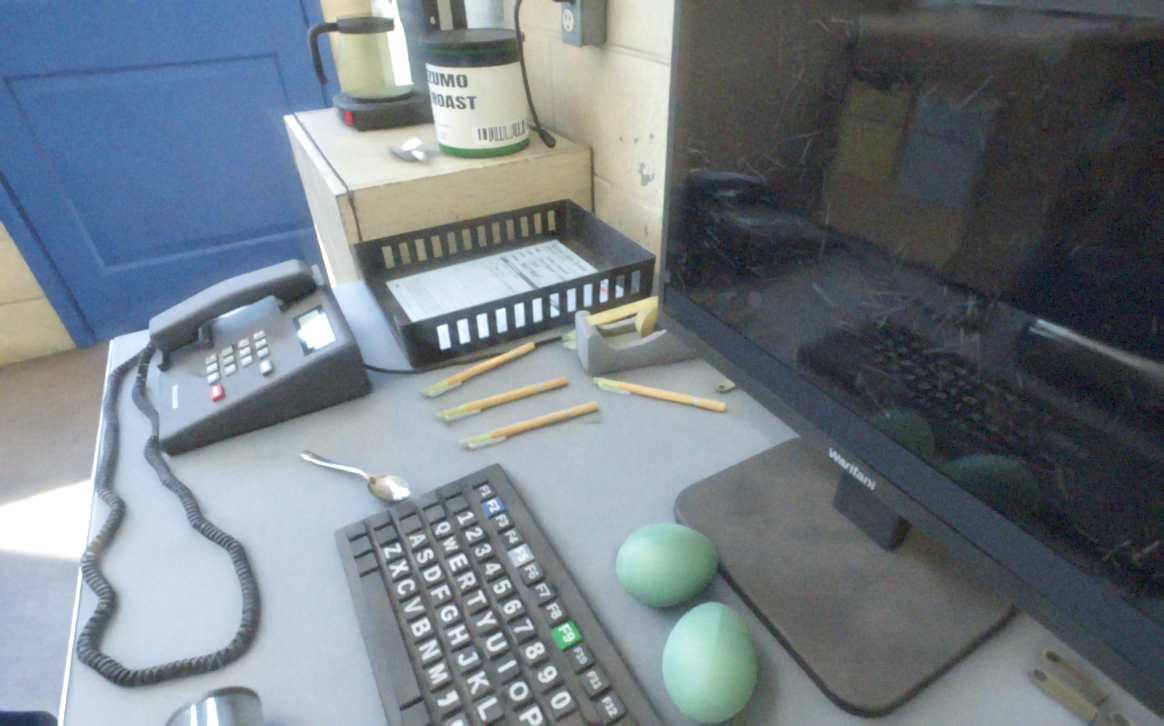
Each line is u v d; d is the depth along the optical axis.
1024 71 0.273
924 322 0.353
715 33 0.429
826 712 0.399
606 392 0.678
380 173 0.934
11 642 1.235
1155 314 0.257
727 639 0.379
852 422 0.424
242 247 2.221
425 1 1.068
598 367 0.697
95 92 1.817
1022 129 0.280
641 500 0.549
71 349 2.113
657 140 0.875
